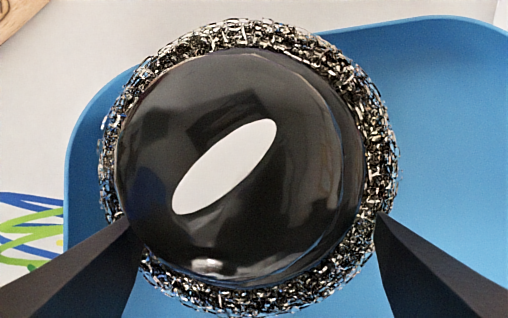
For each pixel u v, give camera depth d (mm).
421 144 164
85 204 159
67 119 182
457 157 161
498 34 149
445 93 169
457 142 163
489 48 158
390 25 153
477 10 189
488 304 79
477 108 166
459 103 167
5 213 173
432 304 91
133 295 159
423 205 158
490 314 76
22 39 193
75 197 152
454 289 83
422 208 158
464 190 158
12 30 186
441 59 170
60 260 93
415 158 163
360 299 151
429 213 157
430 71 171
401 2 191
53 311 80
